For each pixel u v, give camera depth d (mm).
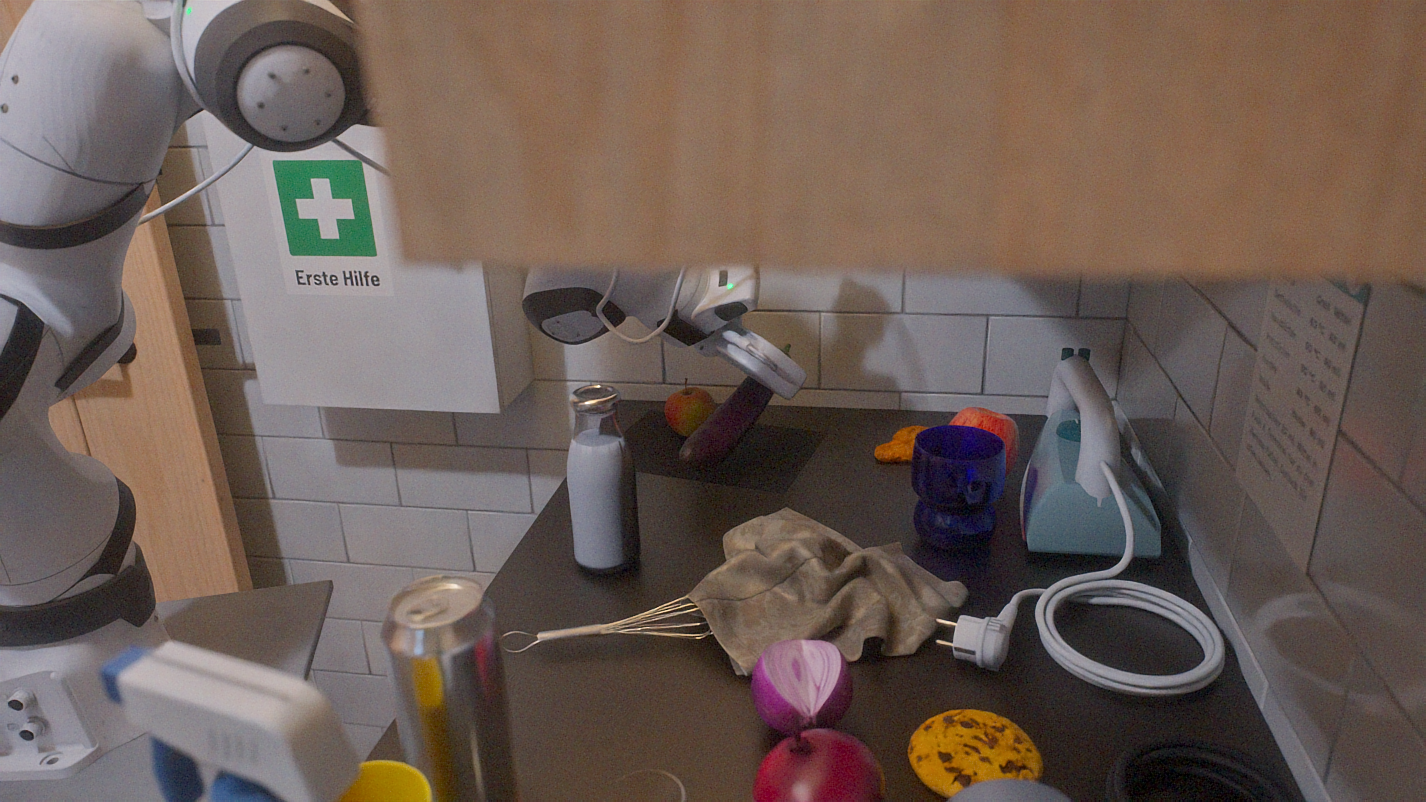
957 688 737
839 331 1222
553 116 199
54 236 670
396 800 546
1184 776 648
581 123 198
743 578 850
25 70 630
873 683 745
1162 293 1009
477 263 214
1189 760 648
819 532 872
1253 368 747
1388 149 176
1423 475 505
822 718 661
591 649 795
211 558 1376
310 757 340
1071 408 1033
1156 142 182
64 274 701
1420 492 507
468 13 194
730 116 193
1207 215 185
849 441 1158
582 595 869
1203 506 852
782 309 1224
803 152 193
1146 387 1055
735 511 1005
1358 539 572
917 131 188
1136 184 185
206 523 1355
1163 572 876
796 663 698
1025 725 698
